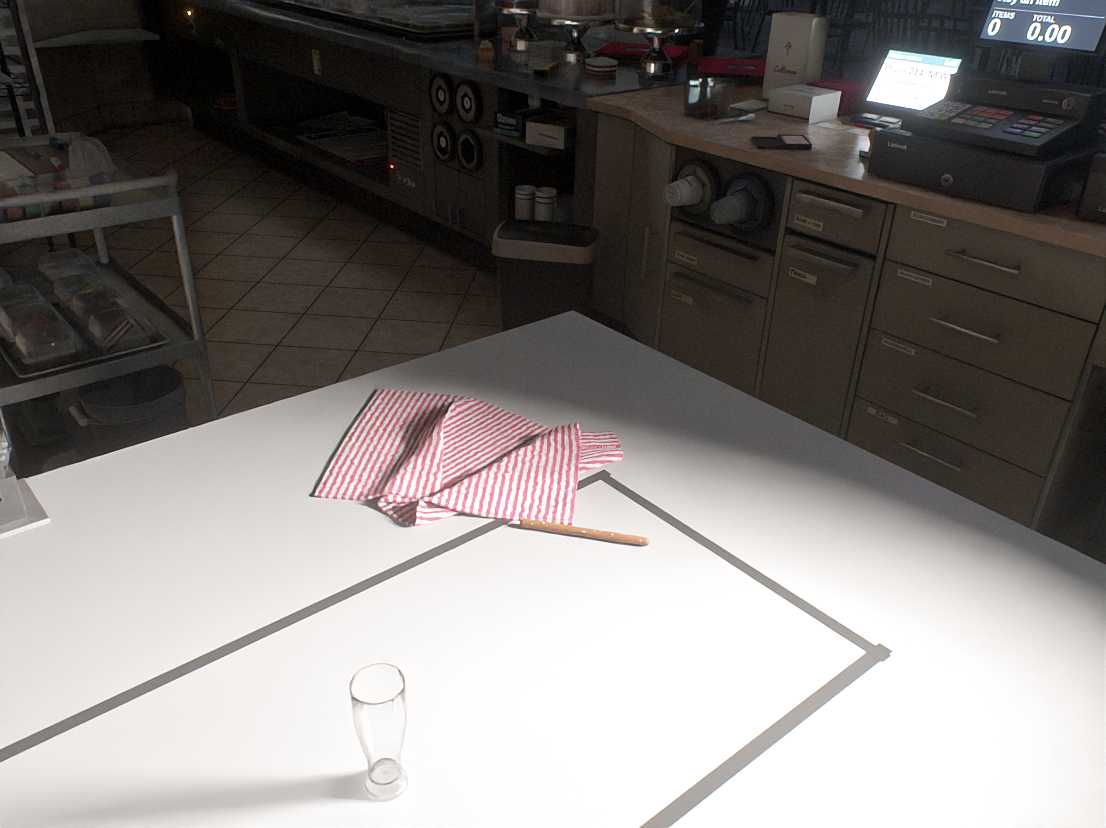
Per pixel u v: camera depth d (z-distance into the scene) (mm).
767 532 1291
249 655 1064
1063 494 2271
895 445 2446
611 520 1307
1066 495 2290
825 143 2588
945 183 2158
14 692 1011
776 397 2715
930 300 2247
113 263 2729
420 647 1080
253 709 995
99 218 2001
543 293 3120
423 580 1184
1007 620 1146
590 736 972
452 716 991
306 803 895
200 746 952
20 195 1837
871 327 2414
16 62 4394
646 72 3476
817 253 2439
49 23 5674
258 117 5708
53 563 1200
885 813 901
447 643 1087
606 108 3033
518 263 3083
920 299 2266
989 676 1063
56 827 870
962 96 2287
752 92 3236
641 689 1031
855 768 946
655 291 2994
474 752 951
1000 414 2196
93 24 6045
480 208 3990
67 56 5863
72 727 971
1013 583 1209
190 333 2333
